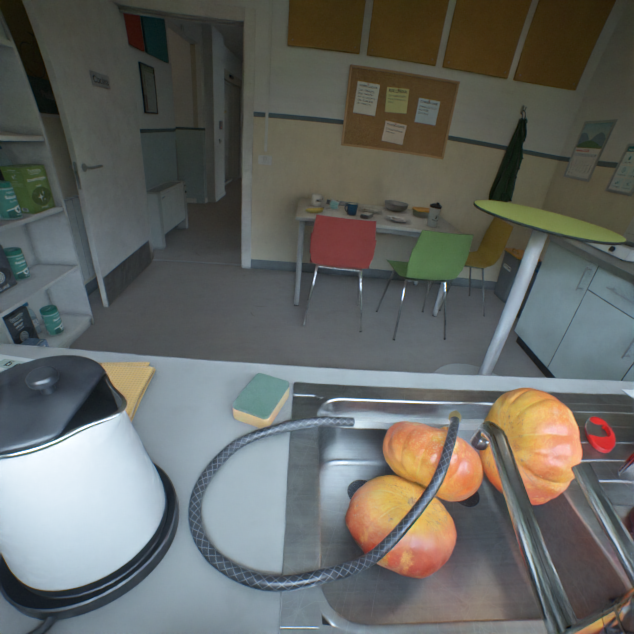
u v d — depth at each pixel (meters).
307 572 0.348
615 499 0.473
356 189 3.080
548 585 0.262
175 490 0.432
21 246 1.912
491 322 2.973
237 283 3.118
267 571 0.361
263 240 3.305
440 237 2.165
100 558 0.297
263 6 2.326
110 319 2.400
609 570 0.397
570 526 0.457
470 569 0.527
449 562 0.536
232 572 0.341
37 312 2.085
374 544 0.455
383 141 2.853
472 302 3.299
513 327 2.938
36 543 0.262
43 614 0.292
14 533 0.255
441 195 3.120
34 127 1.660
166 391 0.591
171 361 0.663
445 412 0.649
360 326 2.589
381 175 3.018
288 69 2.548
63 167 2.219
